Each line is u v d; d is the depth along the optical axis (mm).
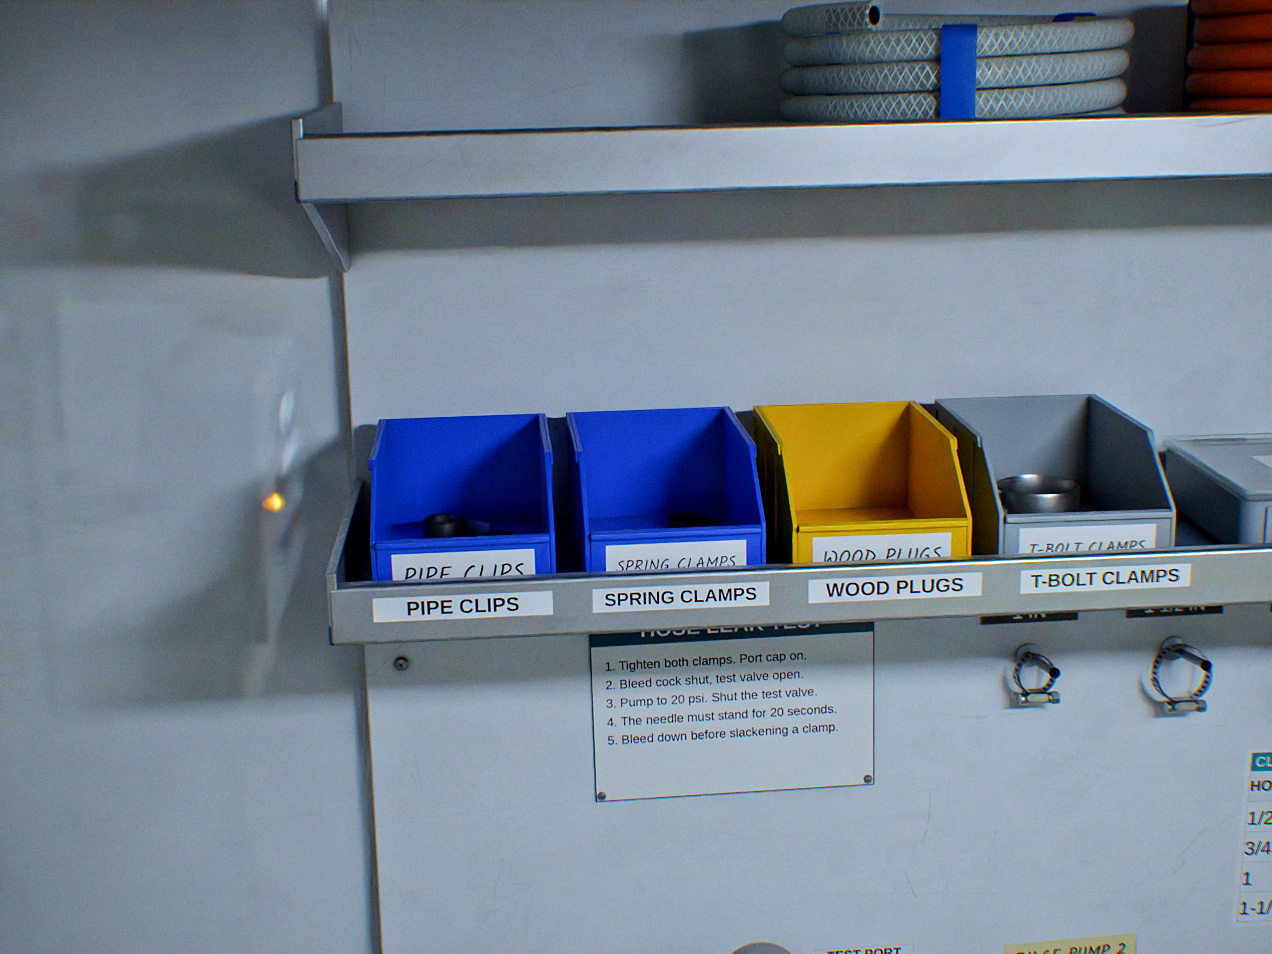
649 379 1184
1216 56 1023
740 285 1174
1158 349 1207
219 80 1136
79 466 1186
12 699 1219
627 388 1184
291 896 1269
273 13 1129
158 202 1151
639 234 1161
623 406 1187
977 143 917
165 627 1216
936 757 1263
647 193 911
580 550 1068
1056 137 920
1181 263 1194
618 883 1266
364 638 984
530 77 1132
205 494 1197
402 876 1252
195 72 1134
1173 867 1299
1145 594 1015
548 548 1011
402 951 1265
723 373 1187
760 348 1185
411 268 1154
